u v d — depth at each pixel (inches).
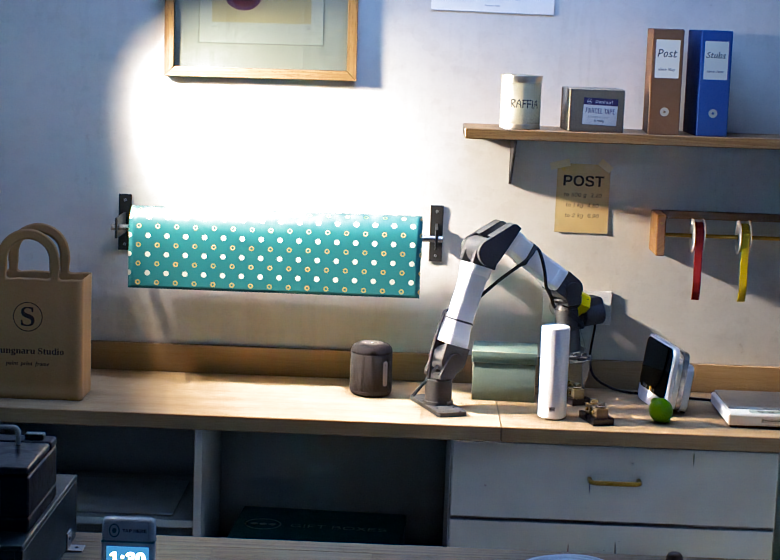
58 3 168.35
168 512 159.69
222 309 172.27
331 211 170.62
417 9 167.63
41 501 105.10
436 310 171.78
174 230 164.67
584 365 163.85
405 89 168.75
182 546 113.79
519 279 171.15
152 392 162.80
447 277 171.29
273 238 164.51
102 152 170.31
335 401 161.72
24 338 157.54
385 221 164.78
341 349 172.56
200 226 164.67
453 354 158.95
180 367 172.32
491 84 168.49
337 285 164.86
